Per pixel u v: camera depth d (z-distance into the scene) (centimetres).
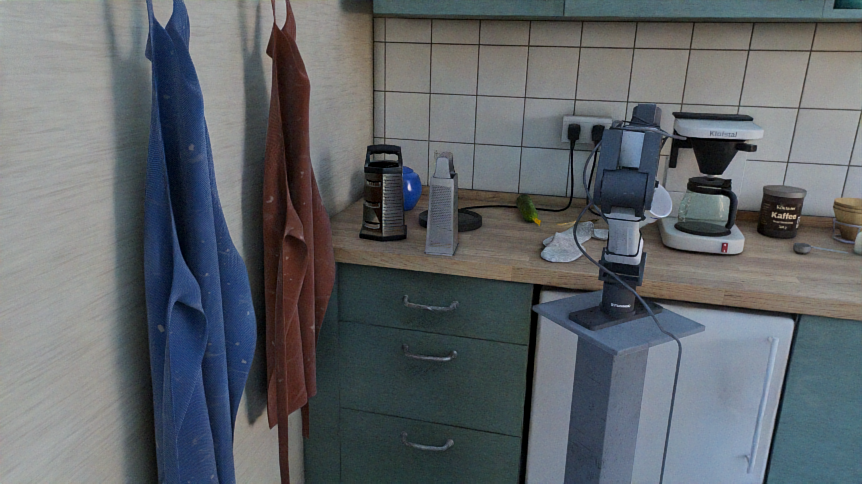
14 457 90.4
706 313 147.7
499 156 210.2
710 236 165.1
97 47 97.2
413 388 172.5
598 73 195.6
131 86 104.7
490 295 159.4
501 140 208.6
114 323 106.3
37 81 87.7
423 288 163.3
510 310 159.2
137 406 114.1
